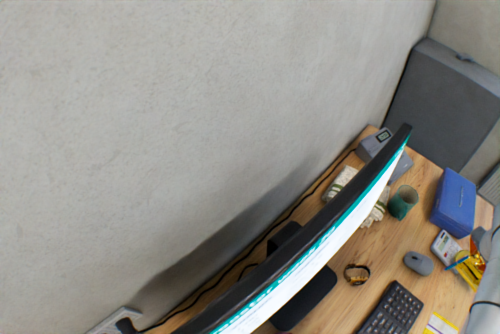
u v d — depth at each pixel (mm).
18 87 109
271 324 516
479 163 1394
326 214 272
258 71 300
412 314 479
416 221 694
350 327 495
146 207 281
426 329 448
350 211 311
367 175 310
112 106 182
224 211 445
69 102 149
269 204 610
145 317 449
